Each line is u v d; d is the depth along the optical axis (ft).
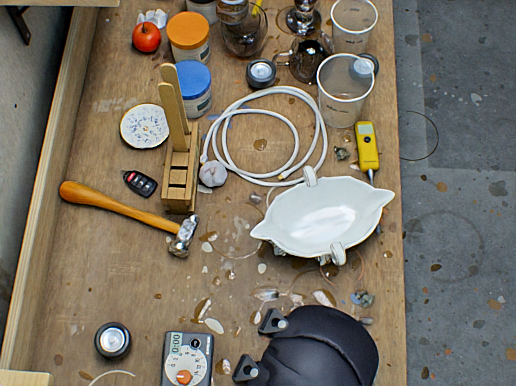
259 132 4.244
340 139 4.216
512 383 6.420
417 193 7.279
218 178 3.992
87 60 4.457
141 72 4.446
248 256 3.902
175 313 3.766
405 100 7.773
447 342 6.600
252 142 4.214
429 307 6.751
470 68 7.954
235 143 4.213
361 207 3.850
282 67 4.448
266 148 4.196
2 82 3.476
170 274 3.862
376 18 4.195
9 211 3.656
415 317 6.711
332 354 3.477
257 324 3.735
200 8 4.431
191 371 3.524
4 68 3.491
